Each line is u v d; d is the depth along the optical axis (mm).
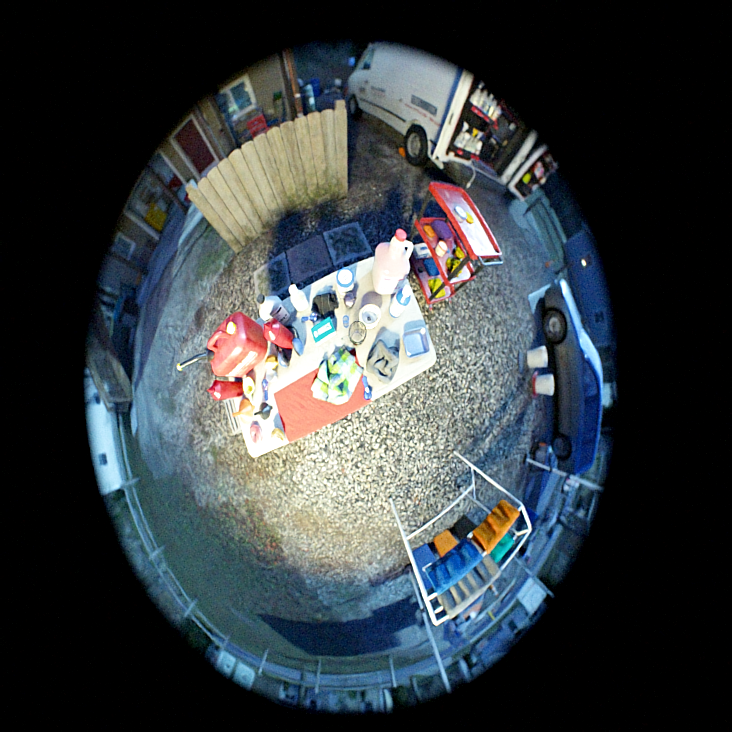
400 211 1515
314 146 745
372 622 1298
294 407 688
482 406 1442
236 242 1285
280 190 1049
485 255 611
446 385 1448
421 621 1276
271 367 646
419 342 690
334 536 1381
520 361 1448
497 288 1499
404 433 1428
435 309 1470
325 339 685
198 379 1434
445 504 1422
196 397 1424
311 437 1437
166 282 1483
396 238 440
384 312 705
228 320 485
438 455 1417
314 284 708
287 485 1405
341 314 703
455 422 1429
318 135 648
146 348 1444
